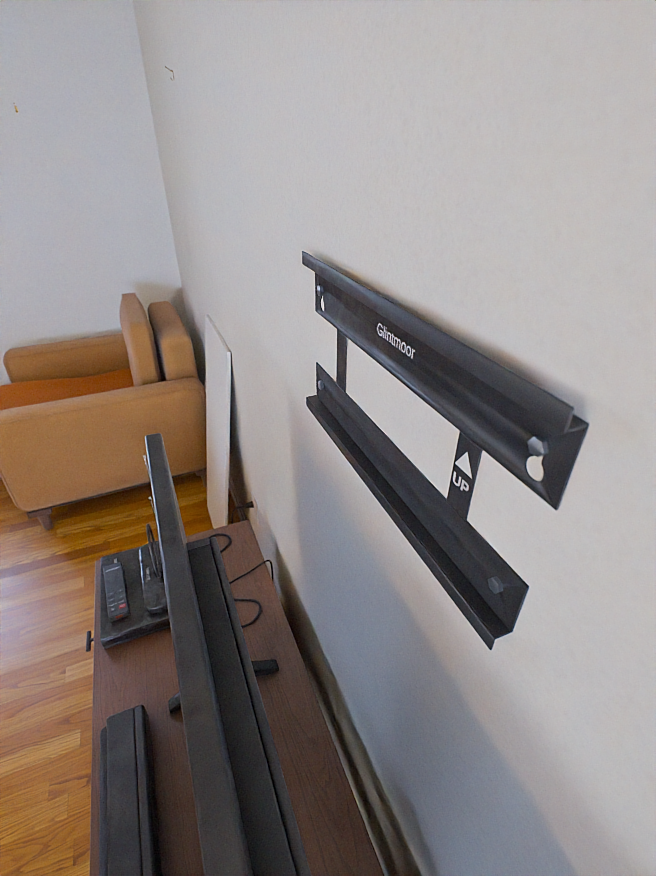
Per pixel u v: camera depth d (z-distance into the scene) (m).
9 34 1.867
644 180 0.219
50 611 1.739
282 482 1.148
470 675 0.473
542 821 0.408
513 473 0.344
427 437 0.453
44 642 1.633
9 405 2.113
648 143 0.214
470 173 0.324
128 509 2.216
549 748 0.377
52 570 1.903
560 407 0.268
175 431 2.053
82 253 2.349
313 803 0.833
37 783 1.278
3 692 1.486
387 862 0.963
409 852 0.802
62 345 2.365
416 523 0.496
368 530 0.659
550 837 0.402
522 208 0.289
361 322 0.531
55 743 1.362
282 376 0.929
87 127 2.107
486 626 0.392
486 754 0.476
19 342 2.444
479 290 0.340
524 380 0.290
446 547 0.459
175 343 1.987
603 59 0.225
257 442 1.363
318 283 0.631
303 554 1.096
